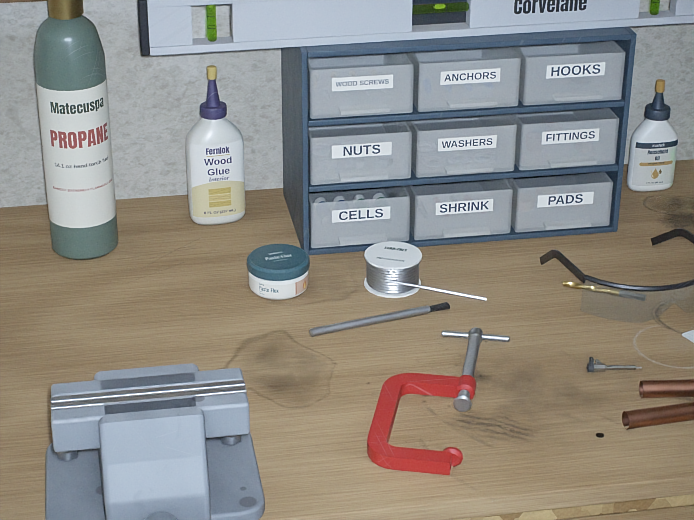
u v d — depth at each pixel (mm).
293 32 1471
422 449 1227
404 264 1476
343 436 1268
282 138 1695
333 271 1535
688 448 1255
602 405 1313
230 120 1674
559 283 1513
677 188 1720
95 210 1529
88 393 1098
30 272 1530
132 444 1068
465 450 1251
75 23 1453
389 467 1222
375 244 1515
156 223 1633
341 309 1464
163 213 1655
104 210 1537
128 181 1686
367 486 1205
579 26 1523
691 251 1578
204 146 1580
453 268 1542
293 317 1450
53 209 1534
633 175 1700
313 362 1375
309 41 1475
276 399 1319
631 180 1705
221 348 1397
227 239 1599
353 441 1262
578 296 1489
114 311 1459
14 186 1665
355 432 1274
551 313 1458
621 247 1586
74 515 1146
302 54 1462
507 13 1505
